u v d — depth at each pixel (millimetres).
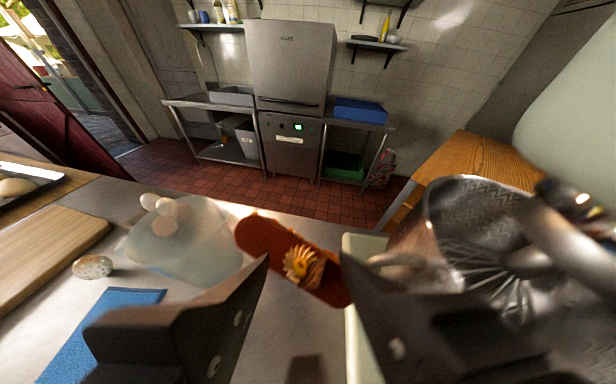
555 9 871
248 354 203
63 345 179
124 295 232
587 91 59
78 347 180
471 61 1233
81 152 1366
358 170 1863
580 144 63
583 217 66
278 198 1677
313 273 101
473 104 1451
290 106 1234
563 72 70
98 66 1669
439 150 626
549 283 154
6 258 234
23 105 1012
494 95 1282
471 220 211
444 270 95
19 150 1039
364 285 77
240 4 1257
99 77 1686
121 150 2183
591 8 705
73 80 2775
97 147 1276
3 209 312
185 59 1797
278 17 1285
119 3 1443
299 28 881
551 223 82
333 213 1579
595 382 99
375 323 67
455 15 1068
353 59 1379
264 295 260
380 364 64
